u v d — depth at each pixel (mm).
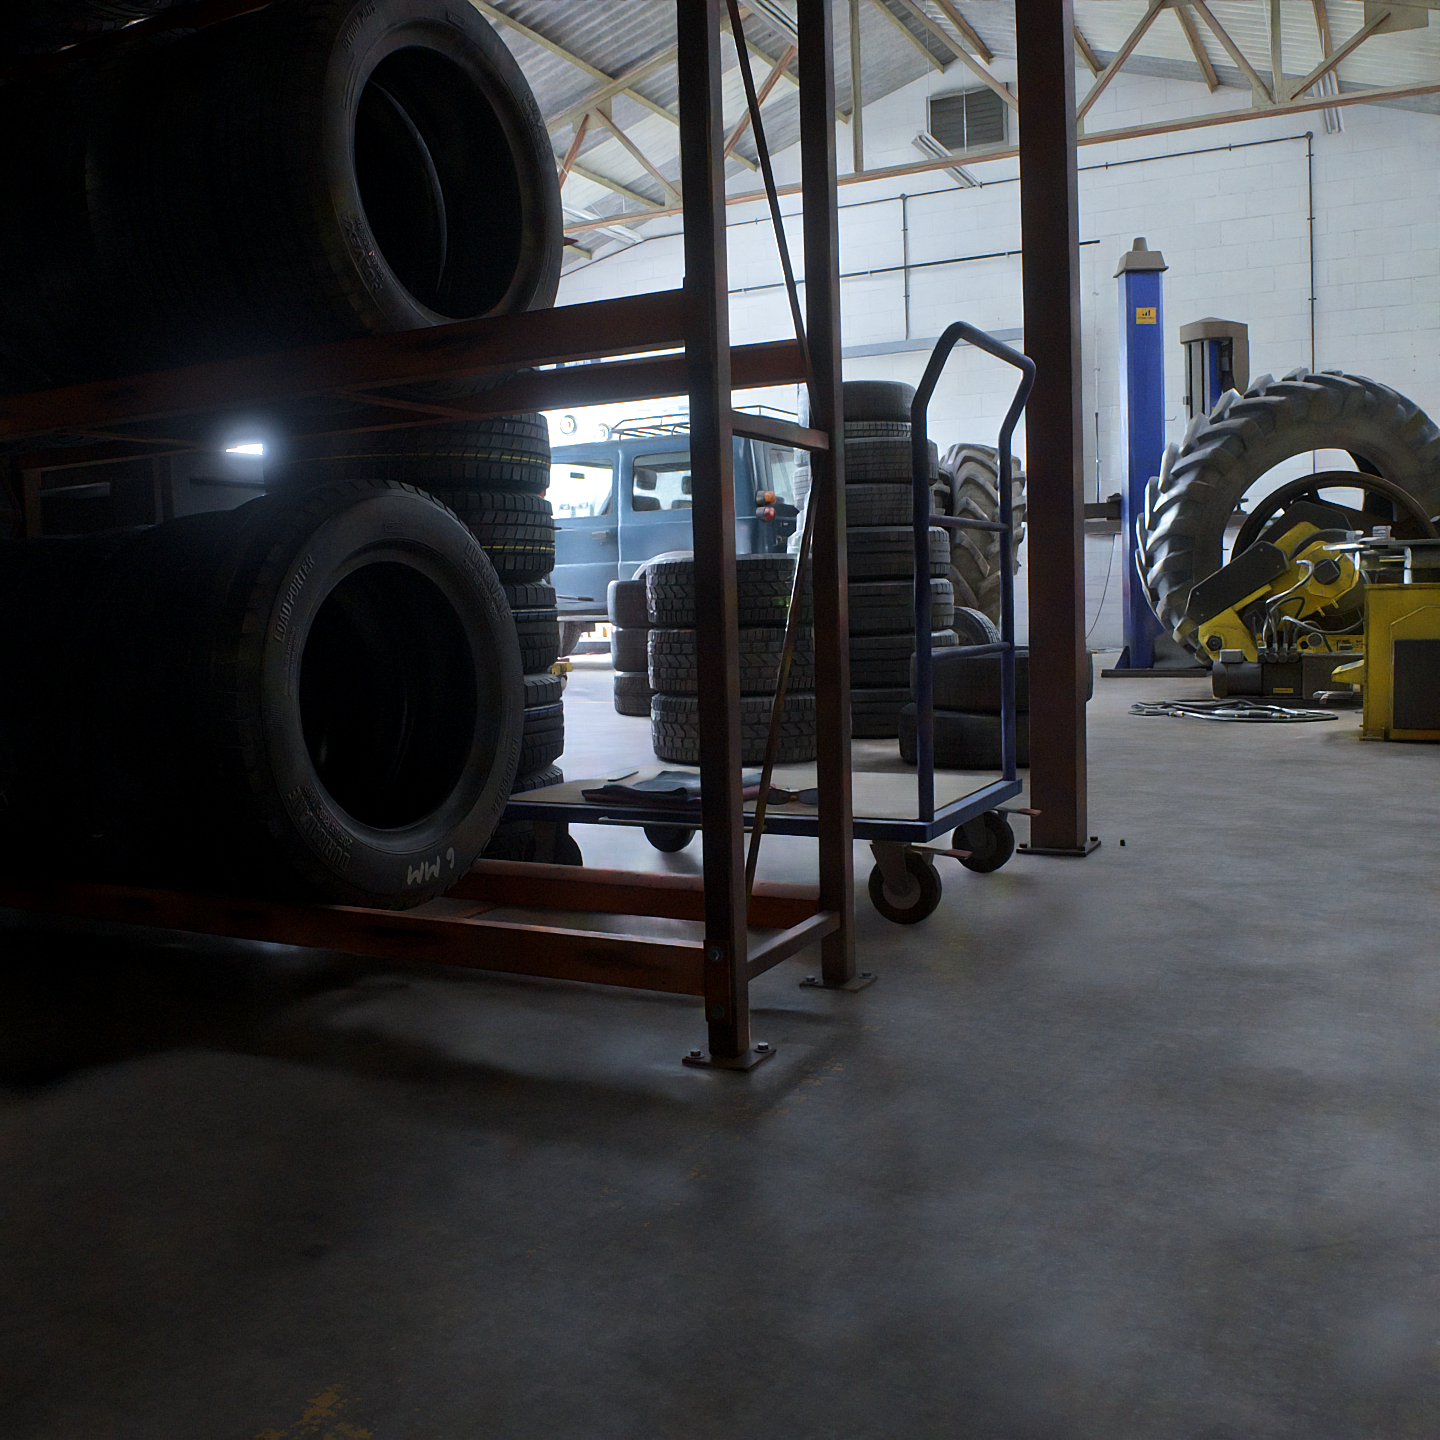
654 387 2004
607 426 15146
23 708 2027
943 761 4367
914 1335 1021
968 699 4310
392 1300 1095
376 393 1982
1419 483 6878
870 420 6471
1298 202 11772
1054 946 2145
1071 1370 965
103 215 1897
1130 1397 927
